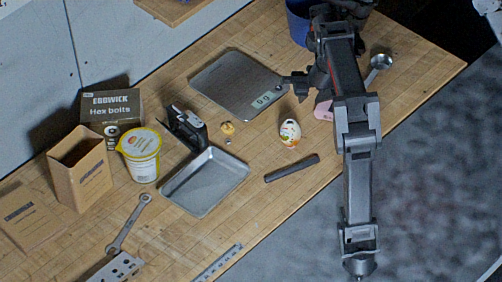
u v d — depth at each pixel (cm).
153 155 281.7
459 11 466.4
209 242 278.5
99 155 278.7
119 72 305.2
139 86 309.9
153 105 305.7
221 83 308.7
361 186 255.5
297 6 324.2
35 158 293.6
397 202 286.4
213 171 292.0
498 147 298.2
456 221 283.1
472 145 298.5
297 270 273.1
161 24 308.8
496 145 298.6
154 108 305.1
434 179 291.2
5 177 291.6
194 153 292.7
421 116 304.3
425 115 304.6
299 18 312.3
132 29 301.2
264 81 309.5
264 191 288.6
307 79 275.1
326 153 296.7
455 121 303.5
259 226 281.8
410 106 307.5
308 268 273.5
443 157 295.7
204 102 306.8
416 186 289.7
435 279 272.3
